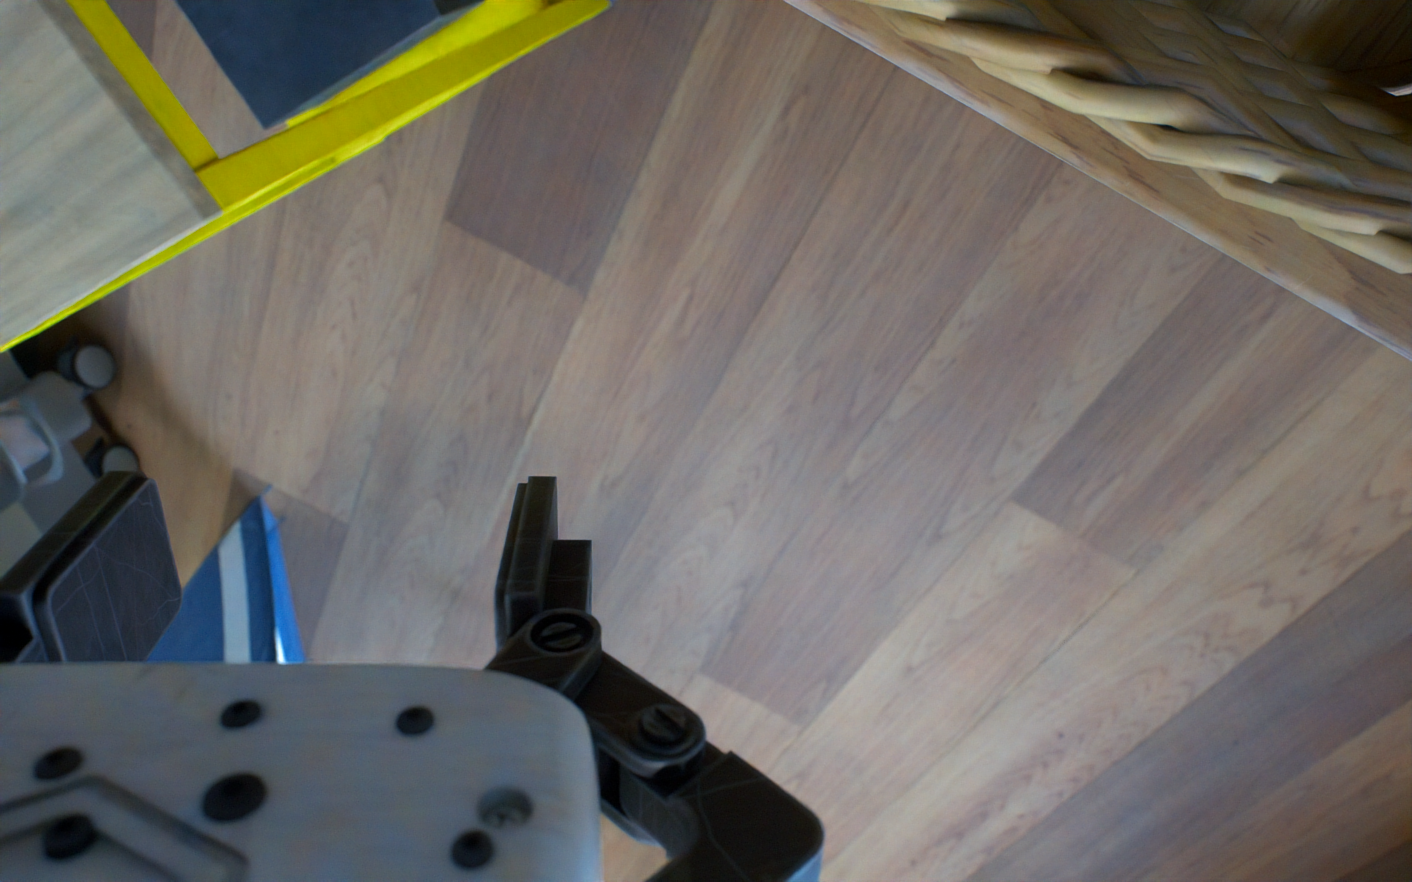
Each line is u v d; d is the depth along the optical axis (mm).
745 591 1521
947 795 1669
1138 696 1458
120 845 92
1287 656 1360
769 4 1058
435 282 1344
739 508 1436
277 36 935
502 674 117
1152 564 1329
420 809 98
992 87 237
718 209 1196
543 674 137
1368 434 1165
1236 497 1247
